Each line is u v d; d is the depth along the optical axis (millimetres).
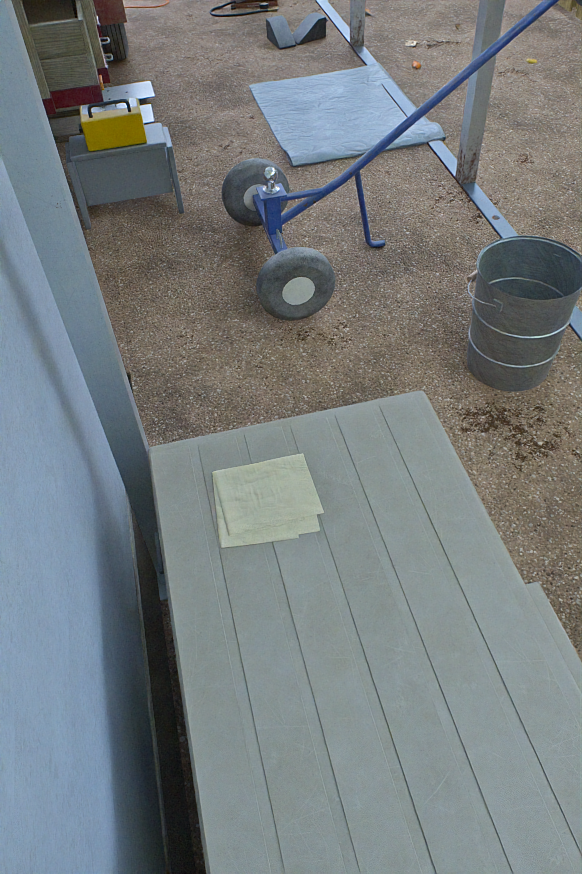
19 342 1050
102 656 1154
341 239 2693
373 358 2253
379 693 986
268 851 867
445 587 1089
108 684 1192
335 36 4008
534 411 2073
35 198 953
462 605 1070
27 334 1143
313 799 901
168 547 1159
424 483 1221
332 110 3403
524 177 2925
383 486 1220
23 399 1027
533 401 2099
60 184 947
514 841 860
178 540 1167
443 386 2157
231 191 2626
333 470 1248
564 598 1679
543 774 910
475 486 1905
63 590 993
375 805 893
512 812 881
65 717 868
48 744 788
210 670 1019
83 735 952
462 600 1075
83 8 2825
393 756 933
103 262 2666
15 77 840
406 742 942
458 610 1063
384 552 1137
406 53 3807
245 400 2156
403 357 2249
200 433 2076
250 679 1008
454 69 3646
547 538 1789
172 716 1570
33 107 869
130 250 2710
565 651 1039
